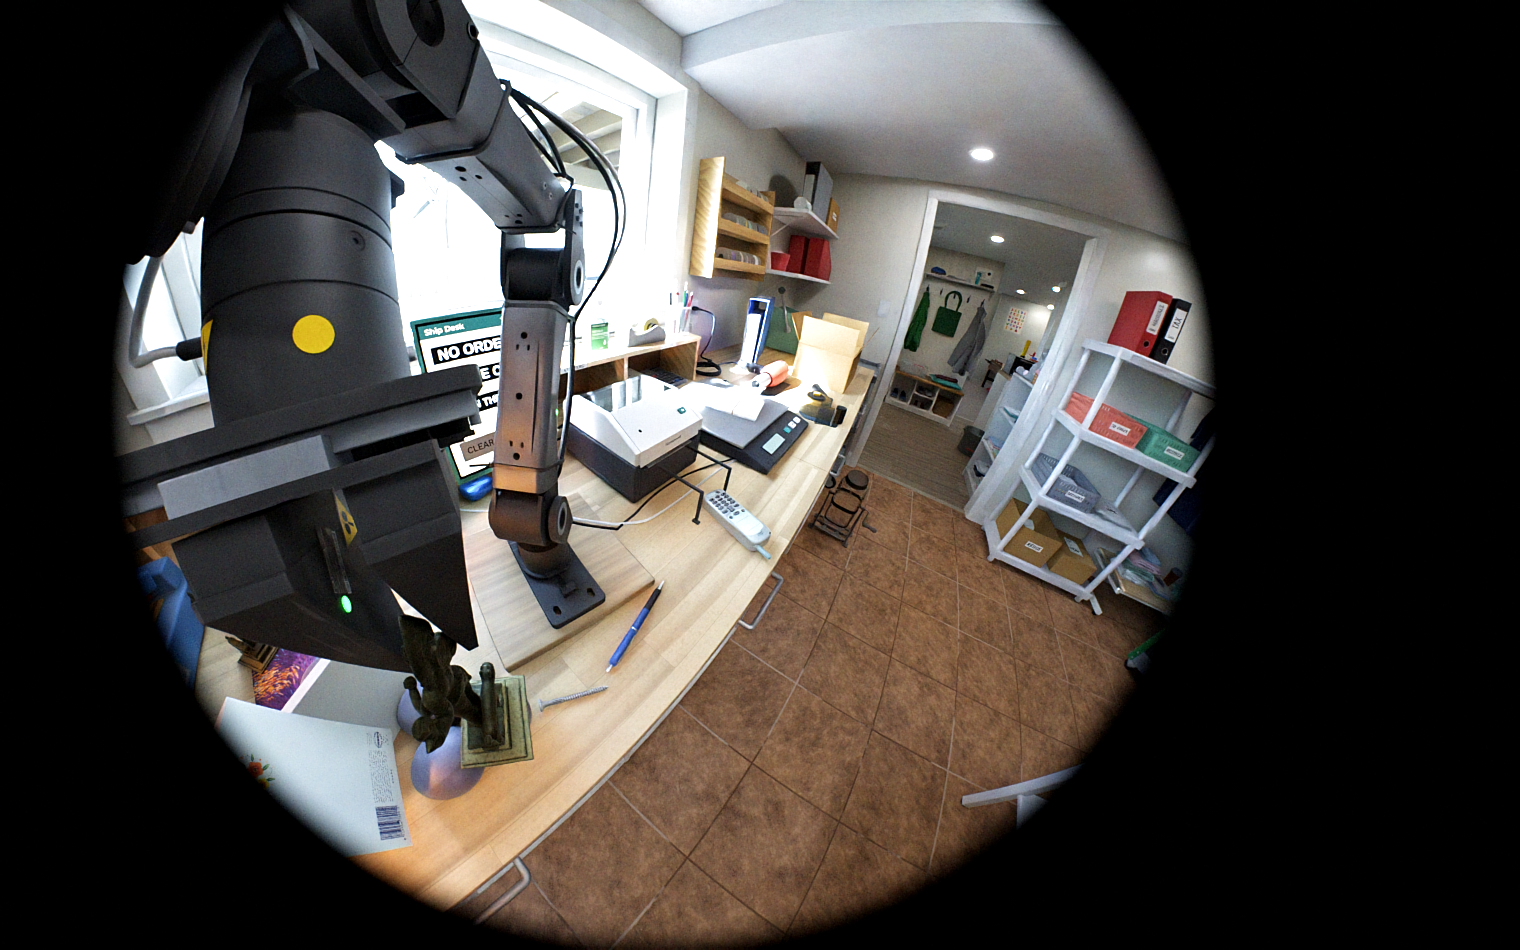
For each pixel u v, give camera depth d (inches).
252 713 2.94
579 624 12.04
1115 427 28.93
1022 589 41.79
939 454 95.09
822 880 12.30
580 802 18.74
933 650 35.26
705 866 14.89
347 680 5.92
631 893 12.38
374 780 4.29
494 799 5.63
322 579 2.00
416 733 2.11
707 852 16.16
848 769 22.63
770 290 70.15
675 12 21.56
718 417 29.22
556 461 12.79
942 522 63.39
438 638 3.16
